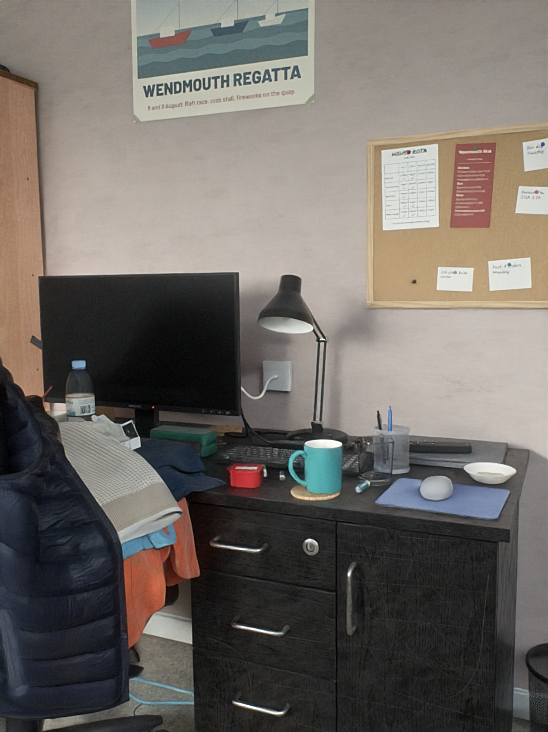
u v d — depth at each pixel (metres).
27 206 2.242
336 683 1.375
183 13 2.029
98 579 1.177
